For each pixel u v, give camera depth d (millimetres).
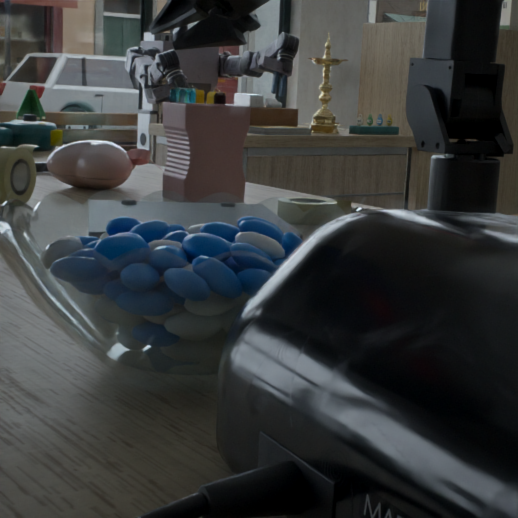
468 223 293
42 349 456
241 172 1020
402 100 3692
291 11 6726
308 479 256
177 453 338
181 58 4209
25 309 531
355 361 252
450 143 847
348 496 240
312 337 271
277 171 3276
